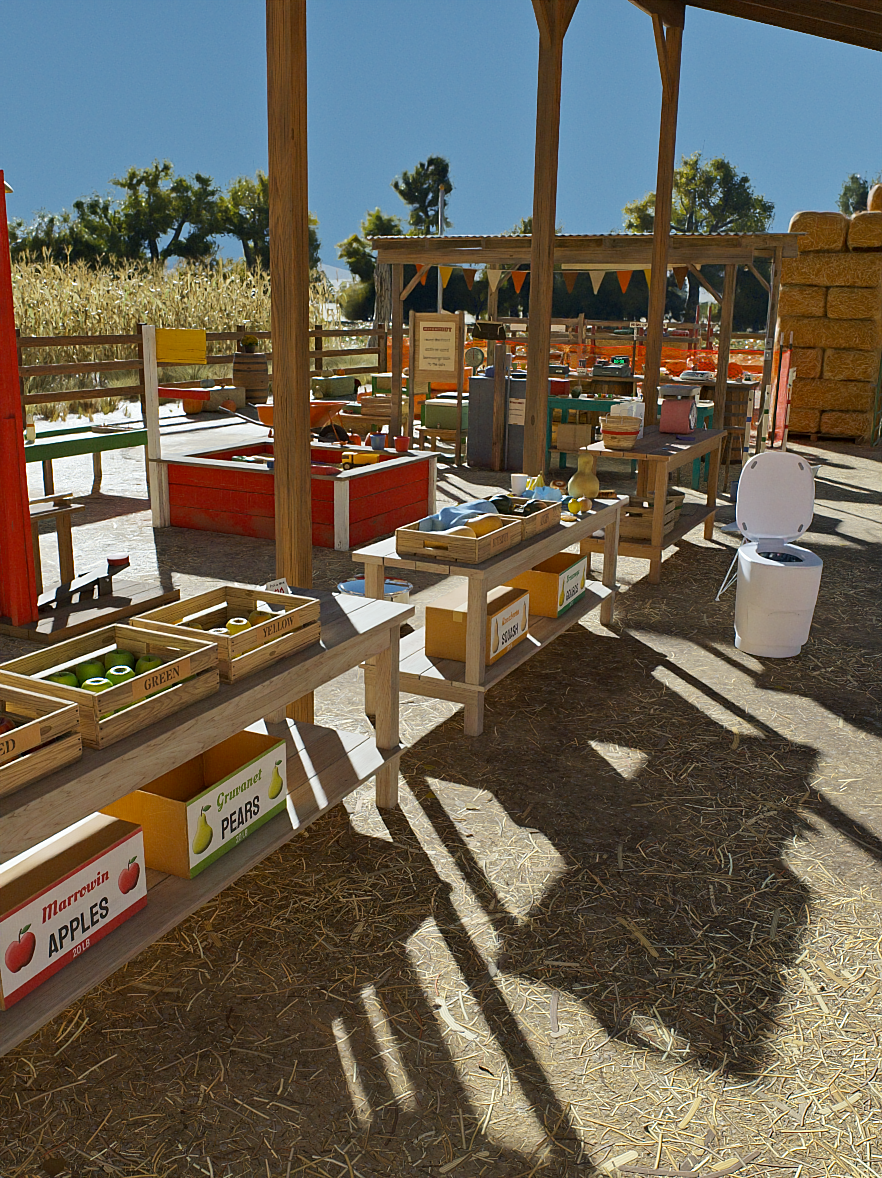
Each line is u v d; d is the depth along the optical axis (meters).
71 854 2.340
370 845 3.289
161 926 2.454
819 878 3.135
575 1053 2.374
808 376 13.994
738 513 5.294
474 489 9.812
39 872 2.262
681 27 7.372
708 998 2.574
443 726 4.239
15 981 2.155
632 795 3.662
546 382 5.879
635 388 11.971
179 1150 2.072
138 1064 2.309
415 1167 2.044
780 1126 2.161
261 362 17.181
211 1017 2.471
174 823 2.631
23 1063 2.300
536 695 4.600
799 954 2.757
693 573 6.808
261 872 3.117
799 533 5.293
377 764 3.357
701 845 3.323
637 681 4.797
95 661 2.600
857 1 5.639
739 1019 2.497
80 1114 2.158
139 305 23.656
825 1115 2.192
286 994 2.562
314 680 2.981
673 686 4.740
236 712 2.659
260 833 2.902
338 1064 2.325
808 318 13.822
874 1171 2.044
